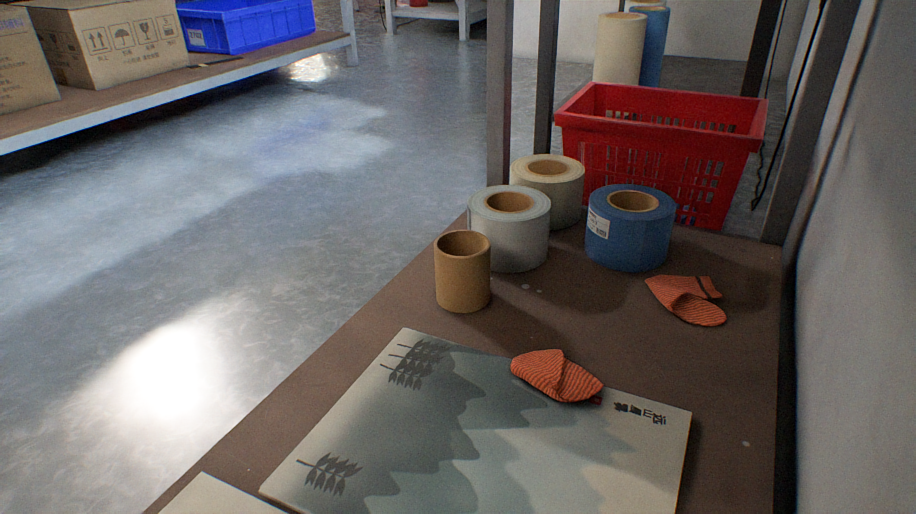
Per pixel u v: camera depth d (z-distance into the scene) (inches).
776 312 34.00
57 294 46.50
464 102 90.80
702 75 75.96
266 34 98.70
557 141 75.06
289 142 76.29
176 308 44.60
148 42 81.12
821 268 30.71
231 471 24.91
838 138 35.11
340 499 23.20
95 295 46.29
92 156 72.98
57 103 71.40
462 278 33.05
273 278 48.04
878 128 25.58
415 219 56.79
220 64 88.41
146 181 65.89
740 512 22.86
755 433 26.26
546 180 41.36
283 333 41.75
